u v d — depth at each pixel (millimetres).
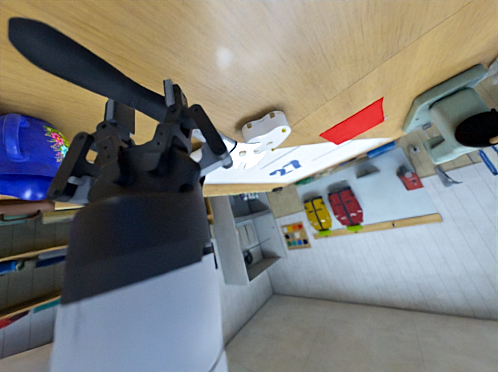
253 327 2880
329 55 319
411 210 2213
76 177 110
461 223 1927
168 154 112
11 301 1454
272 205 3849
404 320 2113
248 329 2867
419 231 2169
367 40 311
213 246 2916
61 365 55
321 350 2048
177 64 252
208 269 91
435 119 626
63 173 110
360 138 922
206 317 77
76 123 300
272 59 291
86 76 112
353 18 263
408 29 314
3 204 465
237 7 207
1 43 178
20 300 1487
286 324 2703
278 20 235
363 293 2617
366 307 2539
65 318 60
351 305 2684
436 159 844
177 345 64
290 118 499
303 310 2928
